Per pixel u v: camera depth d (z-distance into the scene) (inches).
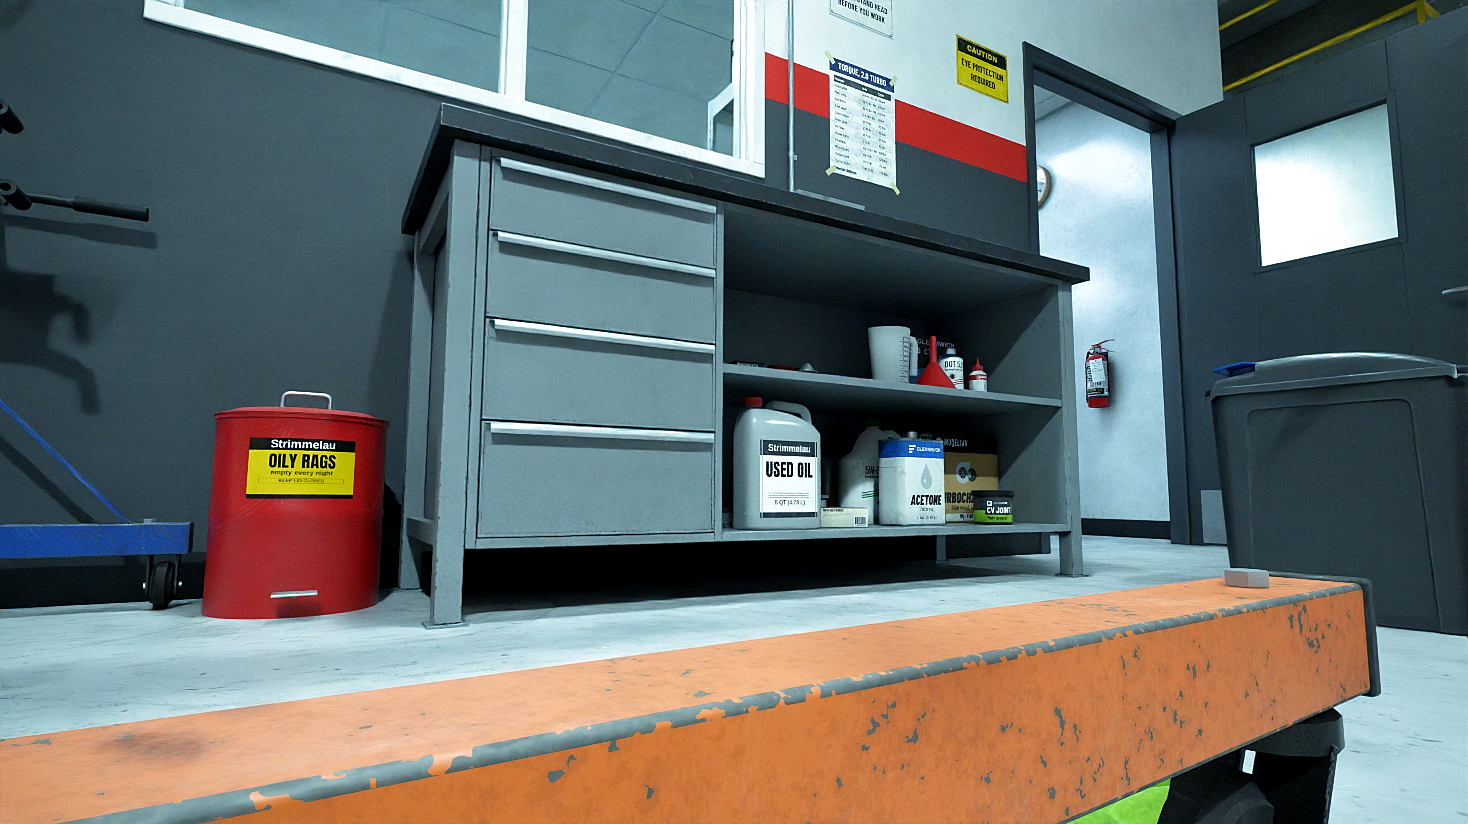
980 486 87.31
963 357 95.82
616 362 56.27
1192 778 14.42
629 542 55.58
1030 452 86.12
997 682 8.73
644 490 56.56
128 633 46.00
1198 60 151.10
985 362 92.63
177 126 63.14
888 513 75.59
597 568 78.38
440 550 48.88
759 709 6.78
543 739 5.68
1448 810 21.03
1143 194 164.12
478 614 54.02
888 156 104.86
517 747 5.55
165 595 54.98
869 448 81.34
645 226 58.46
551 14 149.21
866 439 81.99
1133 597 13.60
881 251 72.86
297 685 33.87
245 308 64.53
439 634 46.29
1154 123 143.79
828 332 93.22
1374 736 27.53
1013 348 89.02
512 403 52.07
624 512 55.60
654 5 146.28
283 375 65.55
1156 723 10.68
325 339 67.44
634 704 6.55
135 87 61.90
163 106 62.76
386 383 69.70
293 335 66.19
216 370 63.11
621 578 77.62
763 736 6.78
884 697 7.67
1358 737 27.41
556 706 6.48
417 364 68.27
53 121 59.04
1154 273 160.99
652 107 184.85
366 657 39.71
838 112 100.83
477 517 50.42
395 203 71.42
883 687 7.68
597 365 55.48
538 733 5.75
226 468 52.88
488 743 5.51
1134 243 165.33
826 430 91.78
